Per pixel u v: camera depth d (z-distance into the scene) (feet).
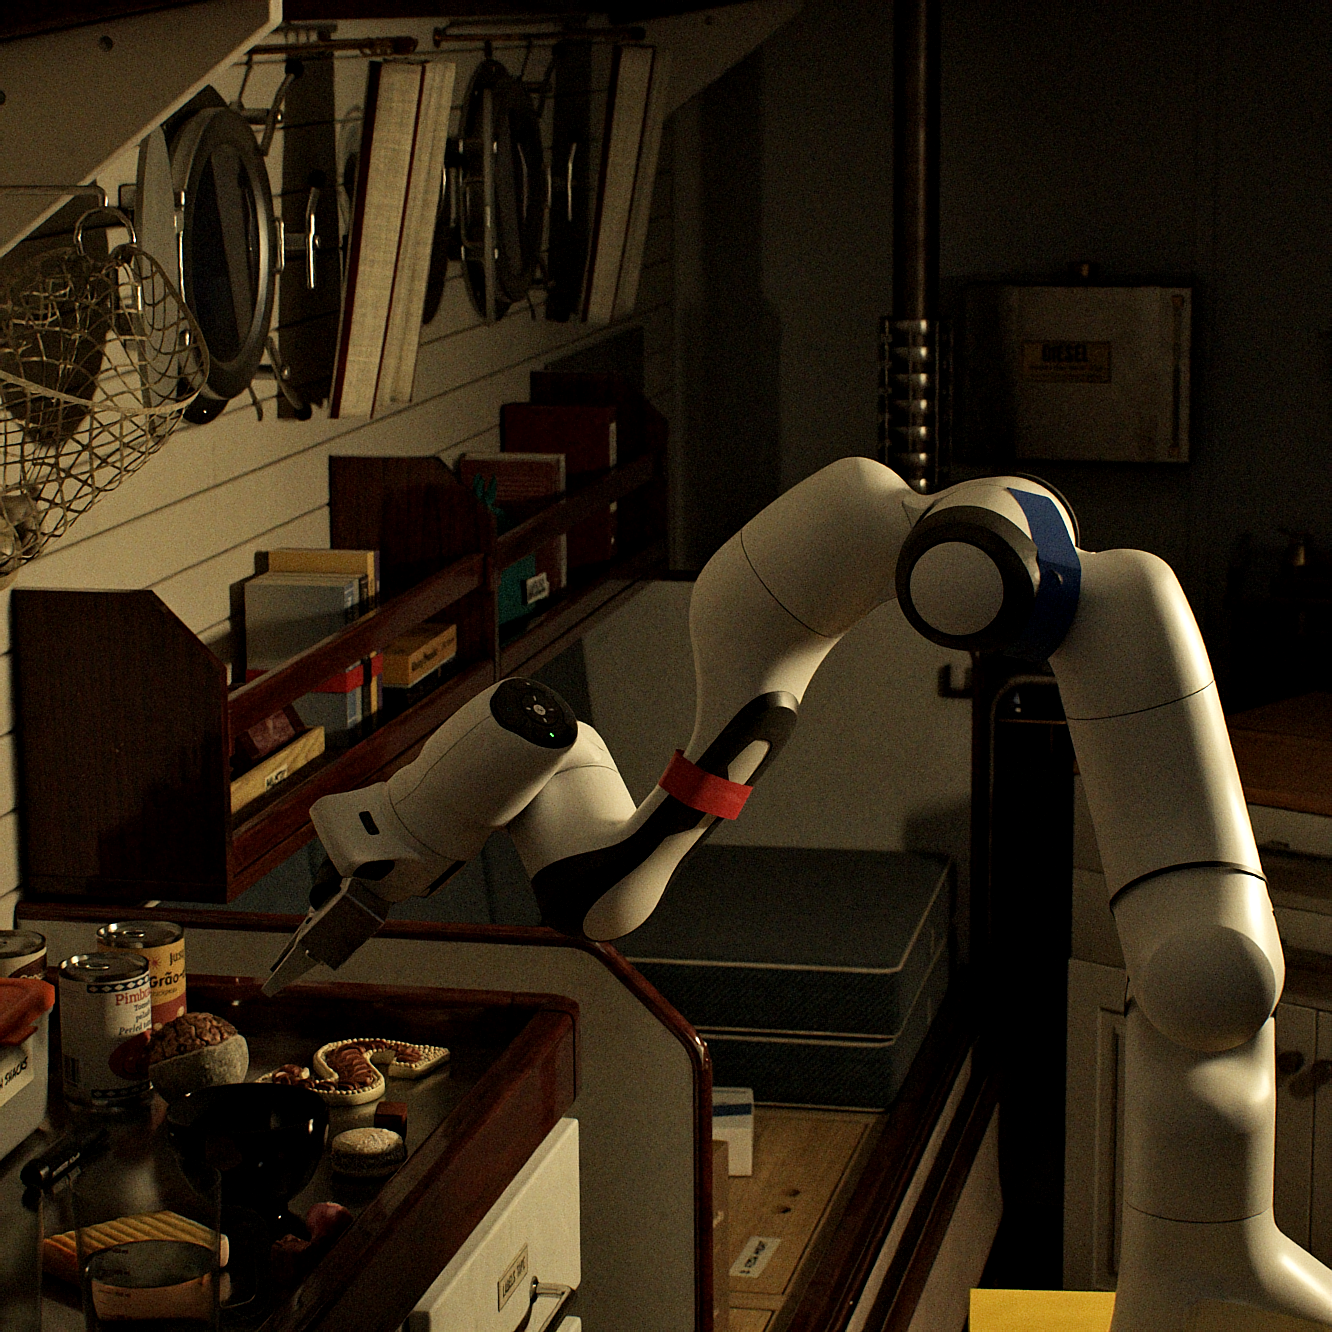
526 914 15.434
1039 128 19.121
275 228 12.449
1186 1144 8.337
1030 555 8.064
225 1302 7.870
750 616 8.396
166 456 11.820
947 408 17.333
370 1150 8.672
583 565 16.127
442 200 13.778
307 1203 8.520
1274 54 18.783
